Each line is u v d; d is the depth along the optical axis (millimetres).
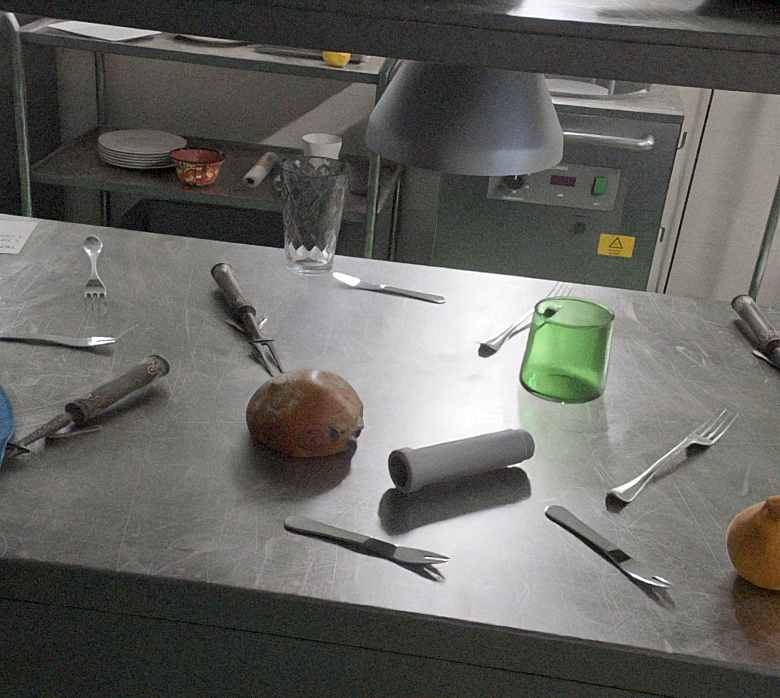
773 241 3130
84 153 2975
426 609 879
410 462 997
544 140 1014
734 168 3058
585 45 845
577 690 883
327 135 2891
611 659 865
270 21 867
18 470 1007
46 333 1245
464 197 2609
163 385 1161
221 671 922
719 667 855
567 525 988
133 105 3197
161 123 3208
